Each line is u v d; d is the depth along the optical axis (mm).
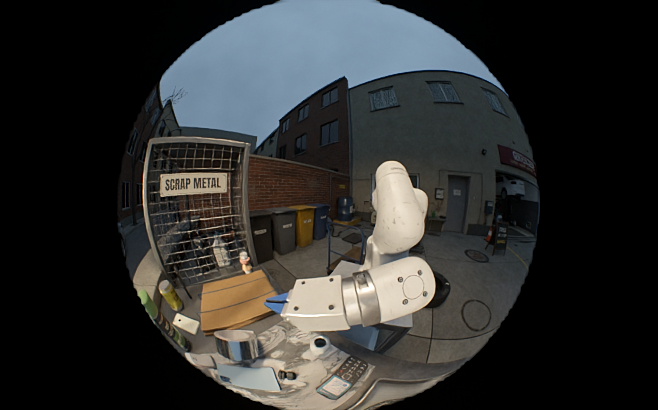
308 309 92
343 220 4028
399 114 3219
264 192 2177
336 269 586
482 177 1607
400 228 128
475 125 1306
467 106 1228
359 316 82
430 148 2794
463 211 2356
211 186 371
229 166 844
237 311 191
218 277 383
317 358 117
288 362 94
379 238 170
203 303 151
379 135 3938
